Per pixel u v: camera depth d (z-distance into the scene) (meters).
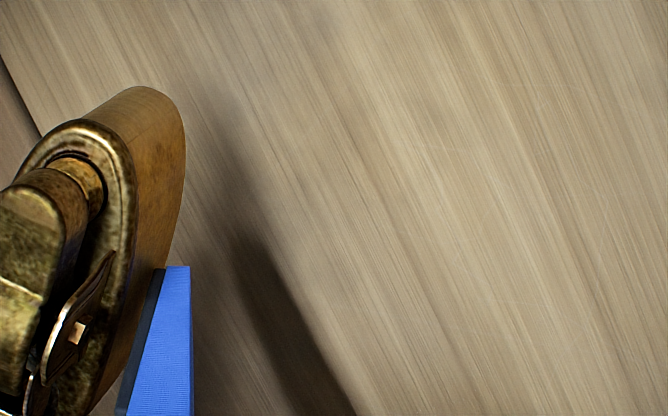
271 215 0.206
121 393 0.134
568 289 0.189
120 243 0.140
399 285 0.202
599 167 0.178
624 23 0.166
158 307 0.149
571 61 0.172
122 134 0.140
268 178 0.203
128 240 0.140
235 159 0.204
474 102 0.181
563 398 0.199
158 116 0.151
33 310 0.128
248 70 0.195
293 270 0.209
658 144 0.172
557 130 0.178
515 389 0.202
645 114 0.171
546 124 0.178
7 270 0.128
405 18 0.180
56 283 0.129
